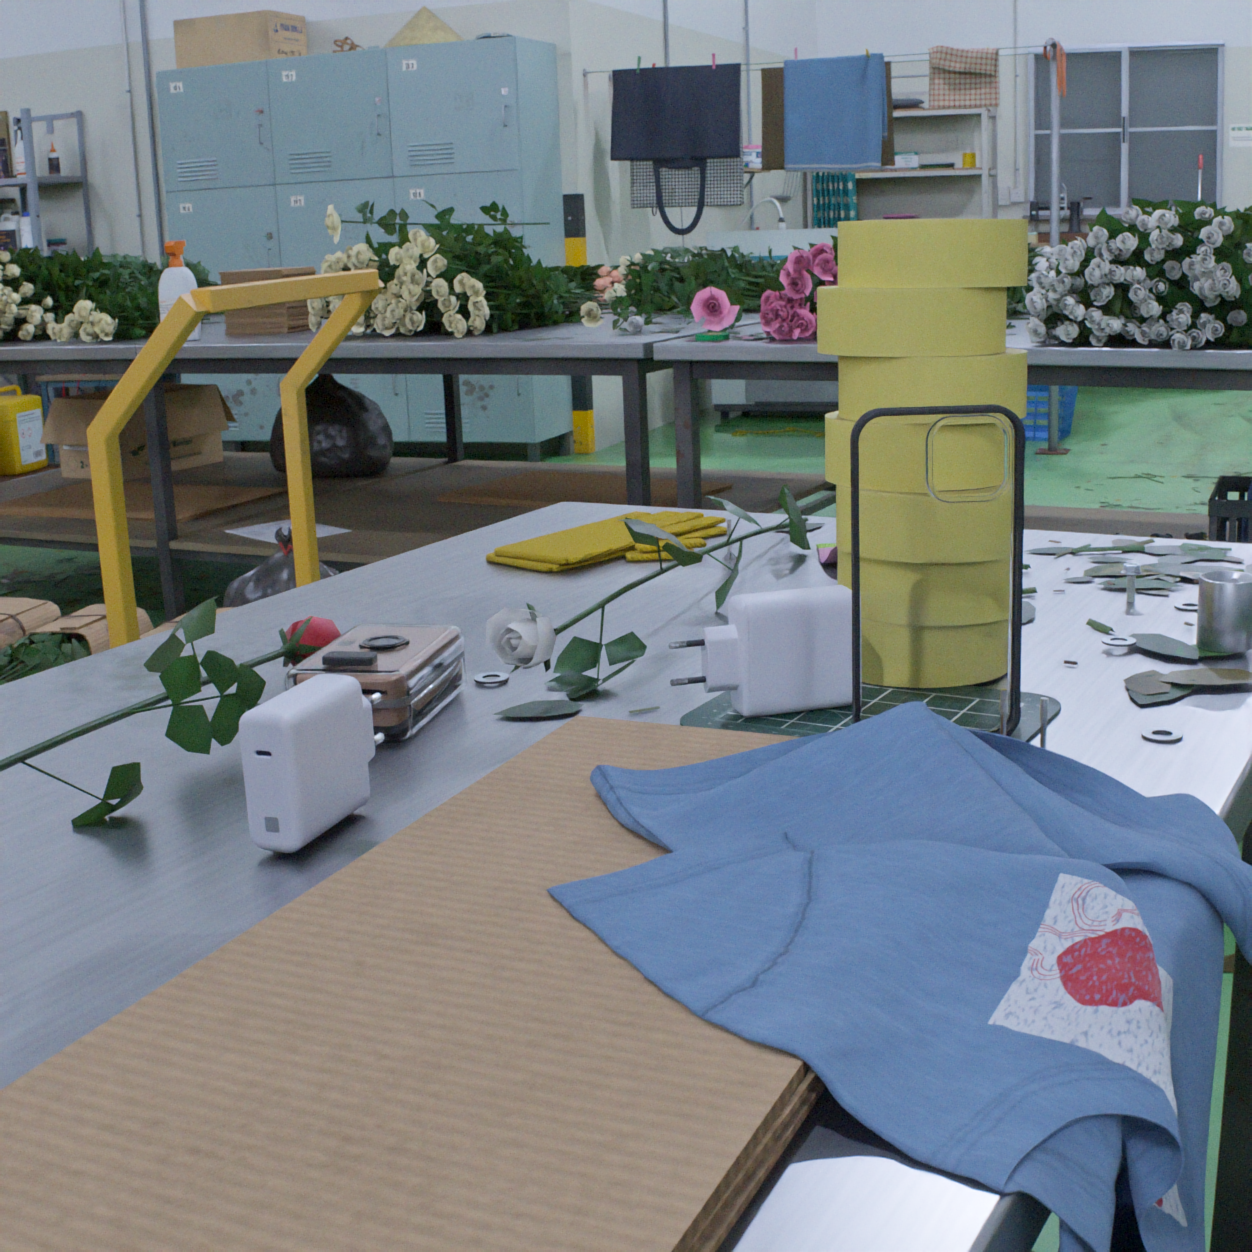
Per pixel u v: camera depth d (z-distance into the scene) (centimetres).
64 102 808.4
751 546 133.2
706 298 342.4
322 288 225.5
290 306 423.0
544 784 74.3
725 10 913.5
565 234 734.6
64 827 76.0
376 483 507.8
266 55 721.0
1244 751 80.0
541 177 708.2
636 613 112.6
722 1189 43.4
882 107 690.3
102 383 770.0
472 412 722.5
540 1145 45.2
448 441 539.1
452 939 58.6
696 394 343.5
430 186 703.7
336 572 339.8
